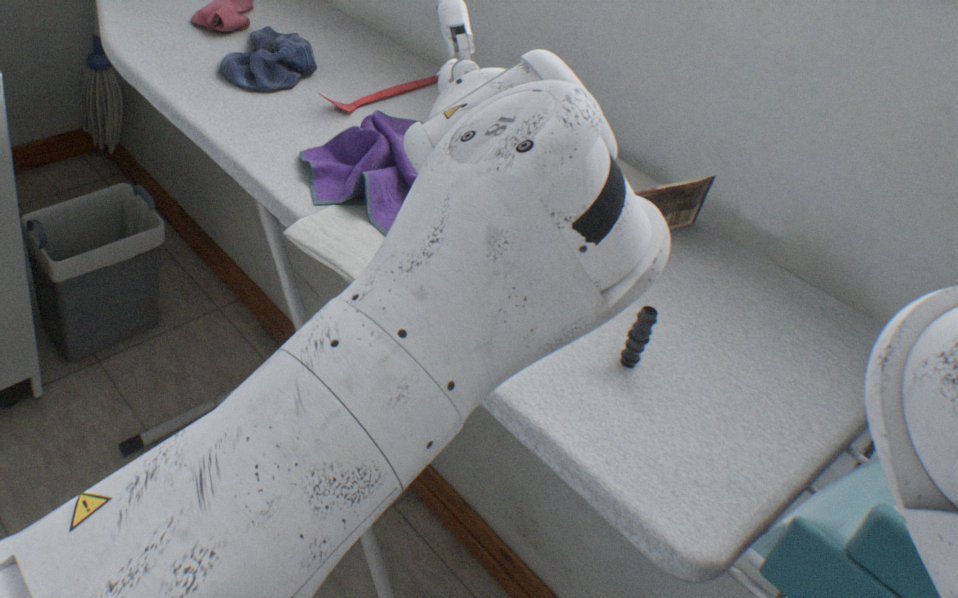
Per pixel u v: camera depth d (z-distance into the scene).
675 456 0.615
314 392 0.336
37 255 1.665
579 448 0.615
